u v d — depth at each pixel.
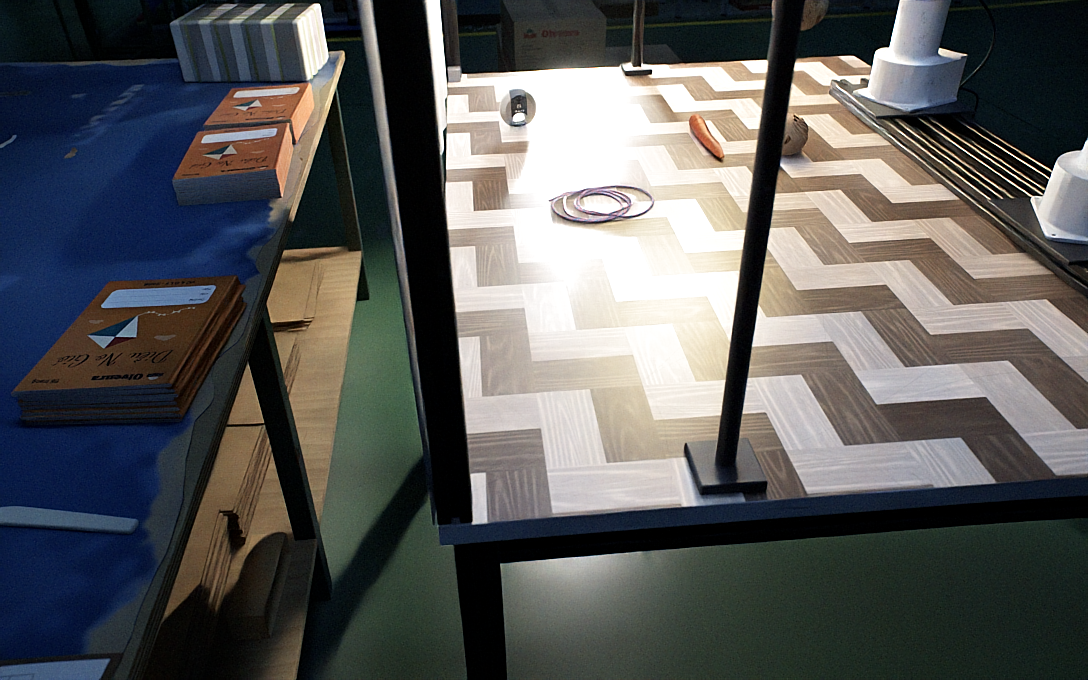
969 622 1.578
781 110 0.552
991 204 1.117
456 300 1.001
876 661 1.511
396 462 1.978
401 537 1.779
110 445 0.897
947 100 1.465
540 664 1.516
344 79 4.655
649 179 1.302
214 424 0.925
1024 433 0.779
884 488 0.721
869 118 1.480
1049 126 3.801
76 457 0.882
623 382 0.855
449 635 1.571
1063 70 4.500
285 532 1.562
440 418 0.637
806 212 1.189
